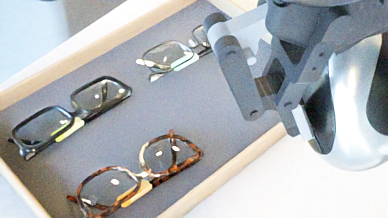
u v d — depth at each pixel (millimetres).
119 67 647
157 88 627
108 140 579
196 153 548
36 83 616
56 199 532
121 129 588
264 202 544
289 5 239
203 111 607
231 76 260
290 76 275
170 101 615
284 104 288
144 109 607
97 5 1135
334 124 318
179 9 716
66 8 1005
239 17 255
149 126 592
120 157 565
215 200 544
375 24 265
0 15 1034
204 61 657
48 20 1004
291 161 576
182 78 638
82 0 1062
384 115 316
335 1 214
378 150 319
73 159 562
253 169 568
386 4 244
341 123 316
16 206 536
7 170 529
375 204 545
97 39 648
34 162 559
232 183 557
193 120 598
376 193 553
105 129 588
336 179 563
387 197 551
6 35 1072
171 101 615
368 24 263
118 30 660
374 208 542
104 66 648
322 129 324
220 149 574
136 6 731
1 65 1151
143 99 616
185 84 632
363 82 309
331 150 328
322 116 321
